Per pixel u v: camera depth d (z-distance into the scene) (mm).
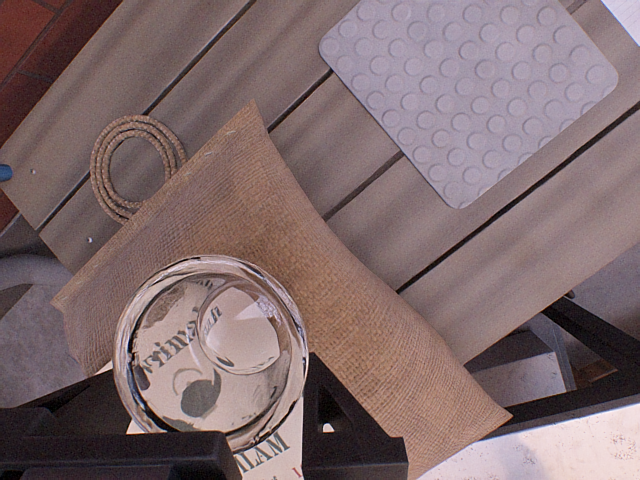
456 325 420
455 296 416
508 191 392
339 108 408
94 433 120
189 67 434
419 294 422
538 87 371
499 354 711
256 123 336
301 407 255
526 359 667
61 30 524
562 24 359
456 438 308
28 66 533
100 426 123
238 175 301
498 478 430
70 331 366
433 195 405
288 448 260
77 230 479
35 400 118
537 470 422
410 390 273
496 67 374
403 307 320
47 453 89
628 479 407
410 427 277
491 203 397
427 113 390
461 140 389
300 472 260
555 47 363
